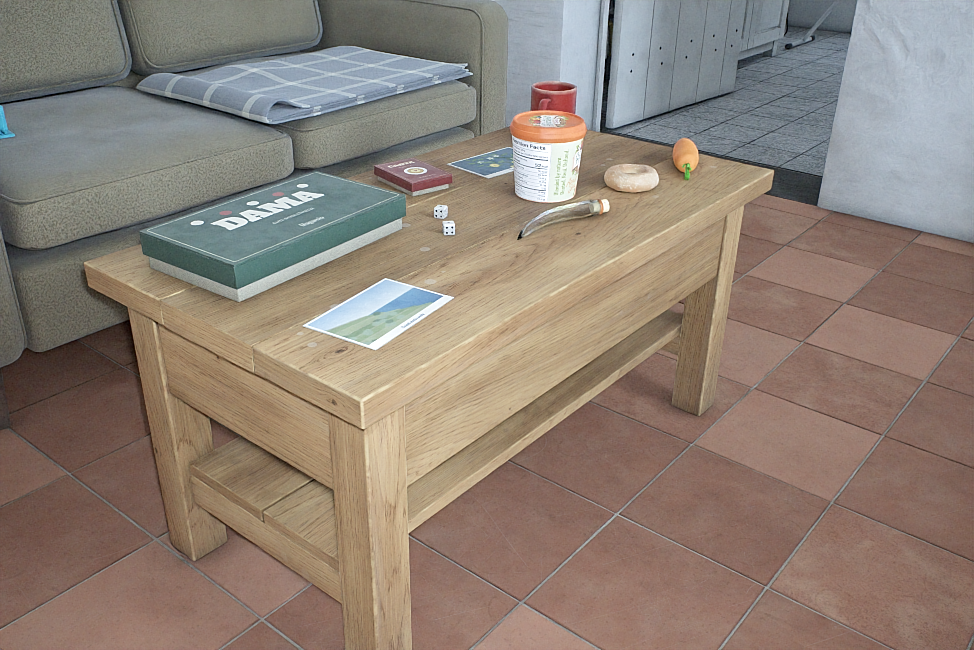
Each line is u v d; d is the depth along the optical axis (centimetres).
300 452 103.5
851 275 226.9
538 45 314.1
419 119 209.8
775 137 337.8
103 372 179.6
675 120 357.6
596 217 130.6
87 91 205.5
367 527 98.9
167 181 163.3
